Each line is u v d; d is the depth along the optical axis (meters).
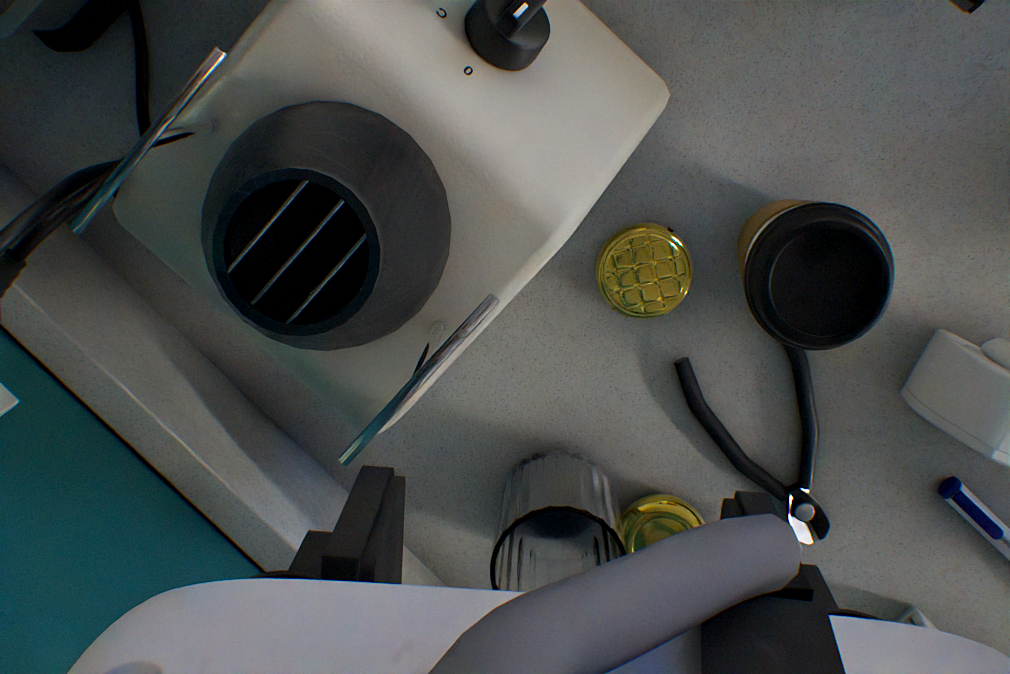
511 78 0.507
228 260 0.441
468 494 0.678
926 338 0.647
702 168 0.631
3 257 0.472
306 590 0.130
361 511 0.183
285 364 0.522
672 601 0.109
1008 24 0.607
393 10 0.490
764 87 0.620
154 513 0.552
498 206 0.489
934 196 0.629
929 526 0.671
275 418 0.673
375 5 0.486
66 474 0.520
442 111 0.484
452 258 0.495
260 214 0.442
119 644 0.118
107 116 0.637
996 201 0.628
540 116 0.507
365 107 0.482
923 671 0.120
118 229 0.651
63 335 0.562
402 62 0.482
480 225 0.492
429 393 0.665
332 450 0.676
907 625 0.129
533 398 0.664
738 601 0.124
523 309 0.652
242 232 0.443
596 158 0.513
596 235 0.641
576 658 0.098
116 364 0.578
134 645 0.118
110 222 0.651
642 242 0.625
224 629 0.121
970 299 0.641
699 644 0.122
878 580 0.680
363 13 0.482
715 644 0.118
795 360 0.644
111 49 0.629
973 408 0.580
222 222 0.433
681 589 0.111
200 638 0.119
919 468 0.664
